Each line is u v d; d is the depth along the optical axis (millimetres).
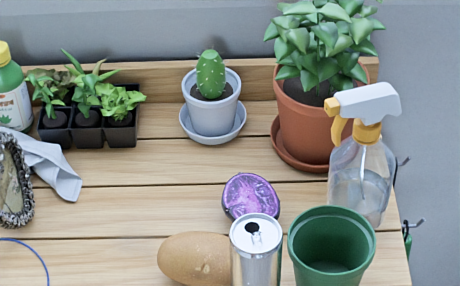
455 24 1184
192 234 979
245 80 1211
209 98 1147
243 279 875
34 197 1110
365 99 915
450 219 1506
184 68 1193
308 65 1028
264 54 1222
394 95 927
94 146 1169
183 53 1219
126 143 1165
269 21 1179
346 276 900
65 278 1012
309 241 991
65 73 1180
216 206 1093
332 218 975
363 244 960
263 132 1191
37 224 1076
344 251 999
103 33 1189
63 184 1125
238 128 1168
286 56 1002
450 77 1257
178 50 1215
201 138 1160
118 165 1150
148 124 1209
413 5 1159
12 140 1058
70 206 1097
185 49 1213
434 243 1557
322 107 1041
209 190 1113
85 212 1089
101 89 1150
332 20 1045
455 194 1456
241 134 1189
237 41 1204
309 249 999
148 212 1087
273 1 1154
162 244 983
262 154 1159
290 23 1016
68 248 1046
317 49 1016
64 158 1132
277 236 860
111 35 1192
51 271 1020
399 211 1486
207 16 1171
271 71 1199
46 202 1103
